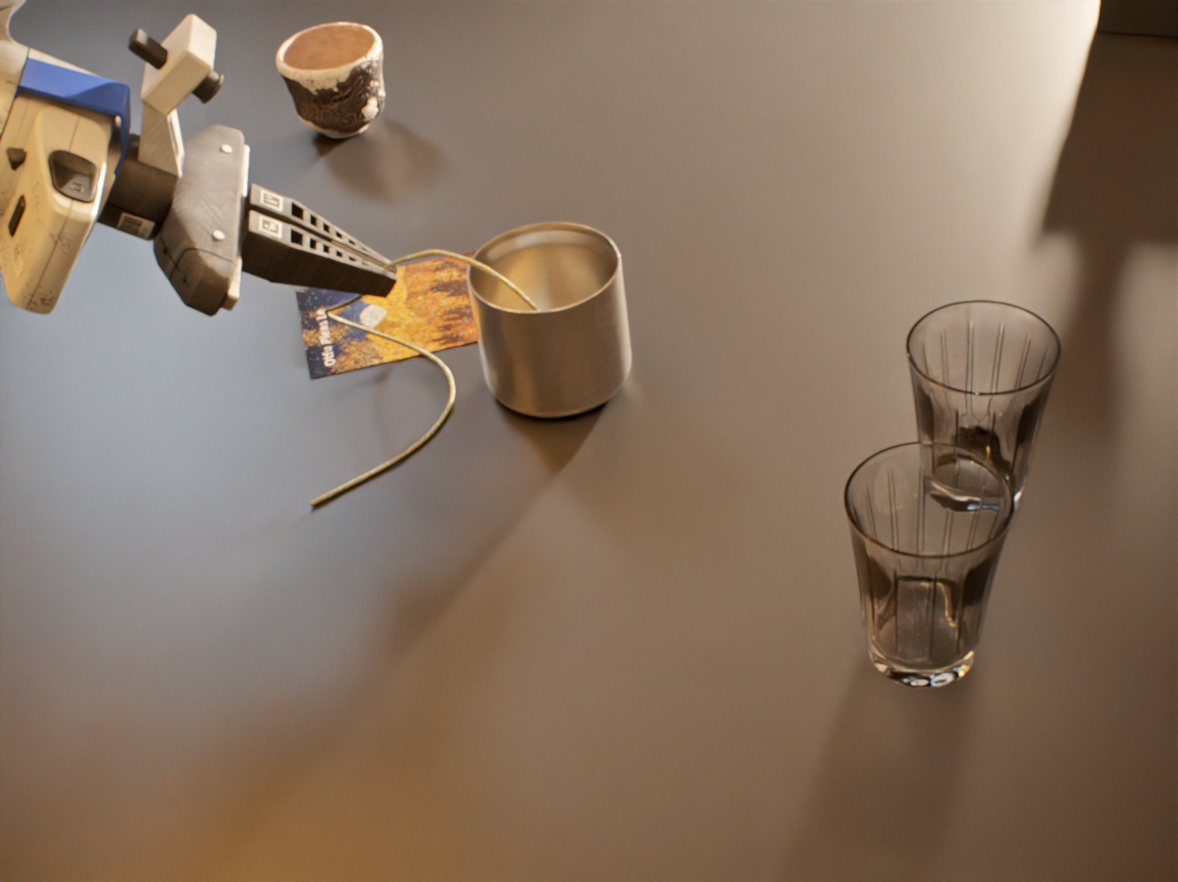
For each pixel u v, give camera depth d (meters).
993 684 0.726
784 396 0.892
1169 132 1.053
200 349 0.982
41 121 0.734
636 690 0.745
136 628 0.808
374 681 0.765
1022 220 0.995
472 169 1.107
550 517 0.838
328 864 0.690
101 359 0.985
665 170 1.081
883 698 0.726
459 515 0.846
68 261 0.725
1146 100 1.085
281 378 0.951
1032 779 0.685
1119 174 1.022
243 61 1.266
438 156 1.125
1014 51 1.153
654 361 0.927
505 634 0.779
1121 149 1.043
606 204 1.057
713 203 1.044
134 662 0.791
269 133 1.175
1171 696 0.710
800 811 0.685
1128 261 0.952
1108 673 0.723
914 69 1.148
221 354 0.976
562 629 0.778
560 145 1.119
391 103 1.190
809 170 1.062
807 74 1.158
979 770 0.691
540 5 1.286
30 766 0.747
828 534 0.808
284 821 0.709
